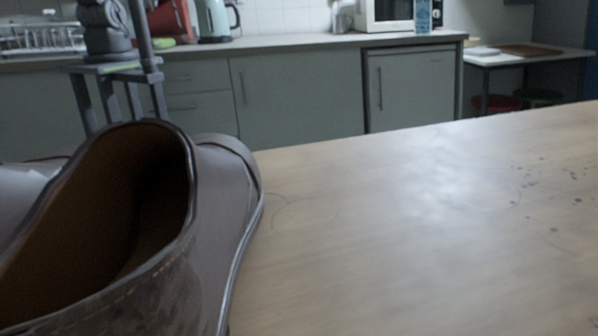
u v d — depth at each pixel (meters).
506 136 0.415
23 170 0.220
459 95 1.747
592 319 0.175
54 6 1.546
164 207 0.267
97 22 0.922
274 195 0.301
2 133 1.173
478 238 0.238
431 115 1.705
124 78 0.897
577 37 2.048
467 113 2.412
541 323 0.174
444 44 1.656
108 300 0.088
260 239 0.245
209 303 0.135
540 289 0.195
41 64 1.141
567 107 0.518
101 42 0.924
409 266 0.215
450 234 0.243
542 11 2.299
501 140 0.404
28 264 0.129
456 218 0.261
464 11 2.212
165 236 0.227
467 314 0.181
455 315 0.180
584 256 0.218
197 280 0.126
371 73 1.551
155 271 0.101
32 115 1.187
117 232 0.192
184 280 0.116
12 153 1.195
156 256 0.106
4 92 1.148
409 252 0.227
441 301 0.189
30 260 0.130
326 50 1.457
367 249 0.231
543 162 0.346
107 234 0.181
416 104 1.663
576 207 0.270
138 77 0.871
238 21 1.535
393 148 0.391
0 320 0.116
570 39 2.099
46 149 1.224
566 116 0.478
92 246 0.167
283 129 1.480
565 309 0.182
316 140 1.540
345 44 1.450
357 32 1.845
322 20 1.936
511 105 1.861
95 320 0.085
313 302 0.191
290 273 0.212
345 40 1.446
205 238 0.143
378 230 0.250
